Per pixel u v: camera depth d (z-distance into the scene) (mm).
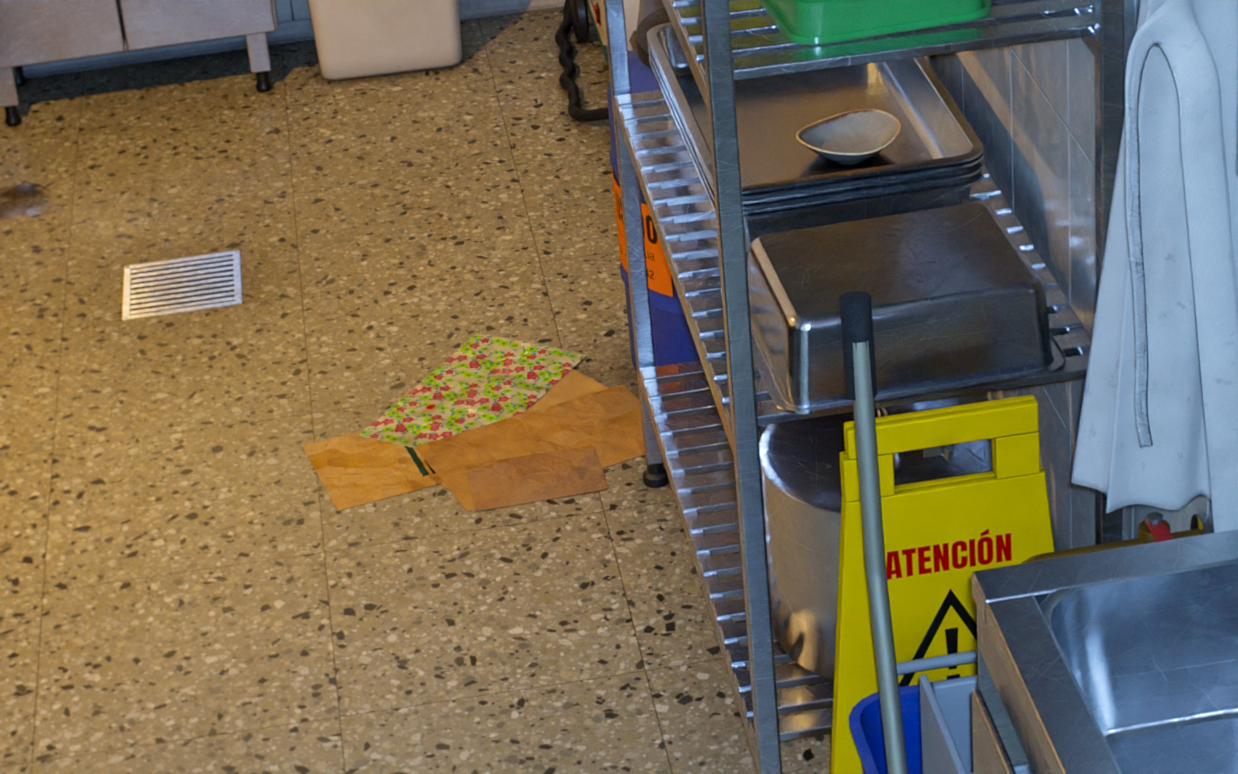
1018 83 3312
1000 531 2960
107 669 3682
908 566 2958
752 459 2913
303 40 5574
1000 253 3031
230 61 5504
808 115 3534
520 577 3826
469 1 5632
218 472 4115
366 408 4258
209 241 4798
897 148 3434
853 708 2923
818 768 3416
